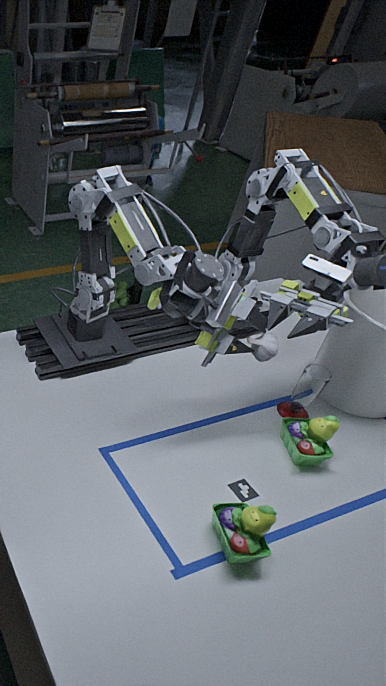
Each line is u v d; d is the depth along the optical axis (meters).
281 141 2.496
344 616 0.806
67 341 1.275
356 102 4.007
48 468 1.033
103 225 1.105
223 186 4.413
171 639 0.777
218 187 4.392
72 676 0.736
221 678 0.736
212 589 0.839
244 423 1.134
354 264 0.940
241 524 0.874
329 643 0.774
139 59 5.006
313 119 2.831
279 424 1.133
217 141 5.410
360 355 1.065
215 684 0.730
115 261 3.327
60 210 3.955
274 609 0.814
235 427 1.125
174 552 0.890
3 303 2.924
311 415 1.156
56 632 0.784
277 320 1.003
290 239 2.310
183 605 0.818
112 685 0.728
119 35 3.133
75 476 1.018
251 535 0.855
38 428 1.118
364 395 1.108
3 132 4.817
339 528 0.930
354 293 1.155
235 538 0.864
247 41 4.869
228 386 1.230
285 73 4.377
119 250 3.449
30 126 3.400
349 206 0.996
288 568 0.868
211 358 0.983
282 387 1.229
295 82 4.374
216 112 5.189
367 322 1.025
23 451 1.067
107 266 1.157
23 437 1.097
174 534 0.918
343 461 1.052
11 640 1.302
